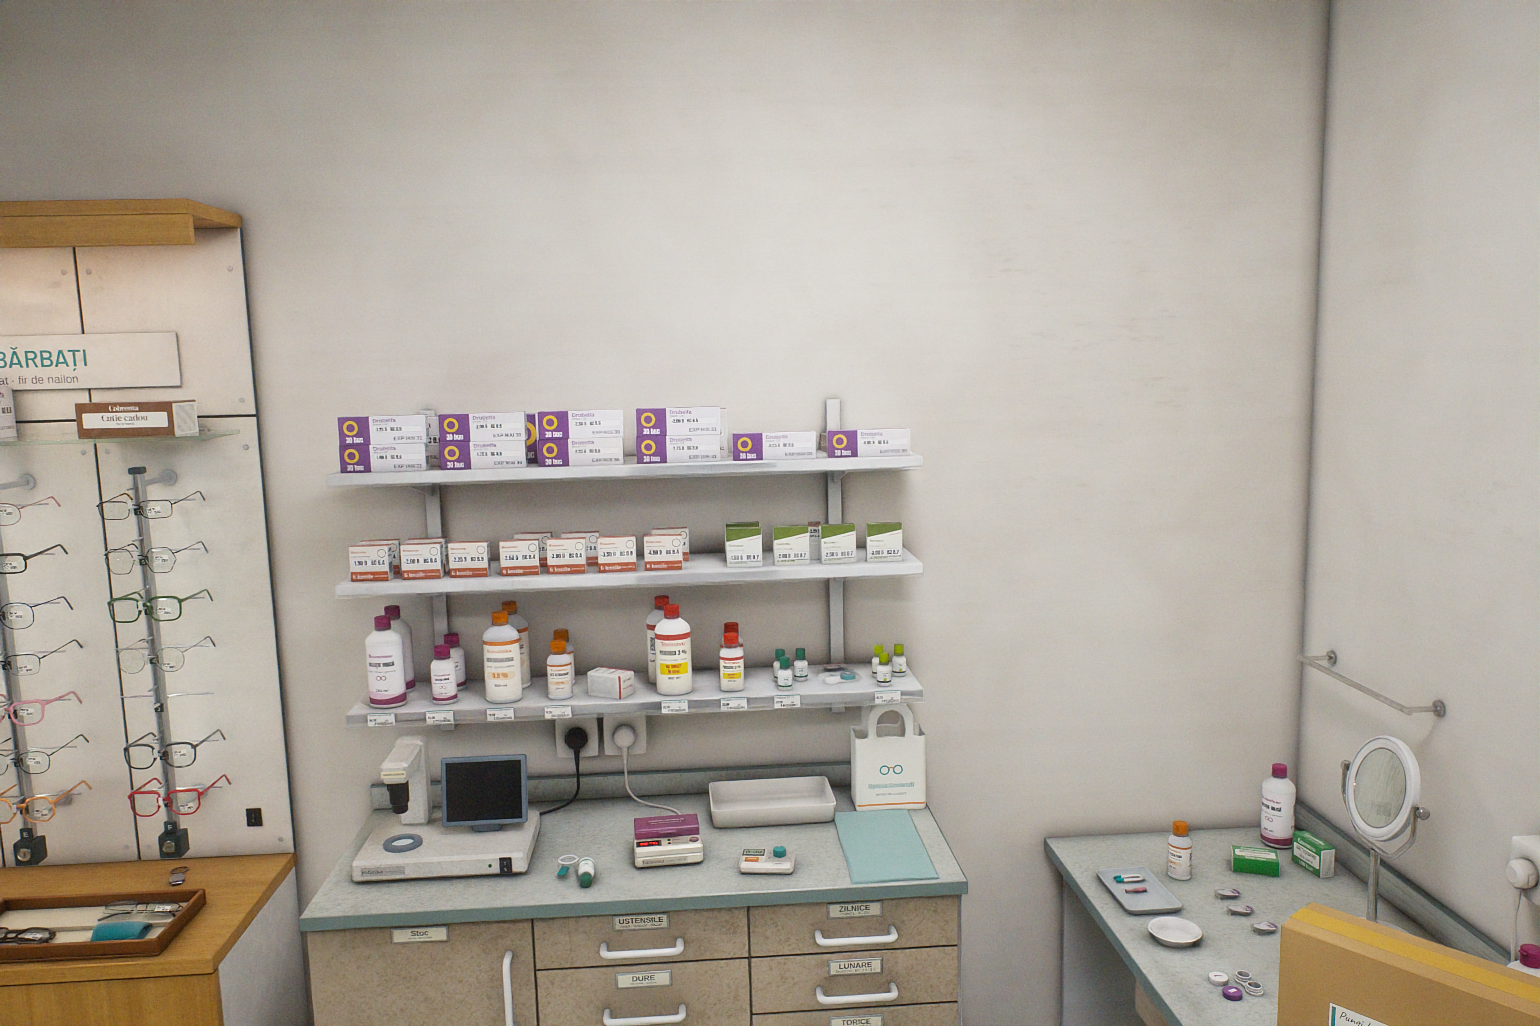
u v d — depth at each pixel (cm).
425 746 214.5
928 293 228.3
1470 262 188.1
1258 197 230.2
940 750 241.8
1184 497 237.8
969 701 240.8
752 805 230.5
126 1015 193.9
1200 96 226.6
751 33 219.1
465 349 223.6
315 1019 194.4
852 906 198.1
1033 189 226.9
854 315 227.9
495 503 228.1
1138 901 216.4
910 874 198.6
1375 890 197.0
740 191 223.0
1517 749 181.1
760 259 225.1
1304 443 238.0
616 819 226.0
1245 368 234.9
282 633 228.8
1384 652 215.3
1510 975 148.9
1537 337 173.9
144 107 213.4
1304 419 237.3
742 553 215.9
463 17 215.1
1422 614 203.6
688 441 211.1
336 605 228.7
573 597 231.8
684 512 231.0
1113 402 234.0
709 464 209.8
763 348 227.5
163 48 212.2
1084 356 232.3
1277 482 238.8
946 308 229.0
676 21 217.8
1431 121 196.6
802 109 221.7
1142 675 242.6
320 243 218.9
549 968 196.1
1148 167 227.9
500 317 223.2
